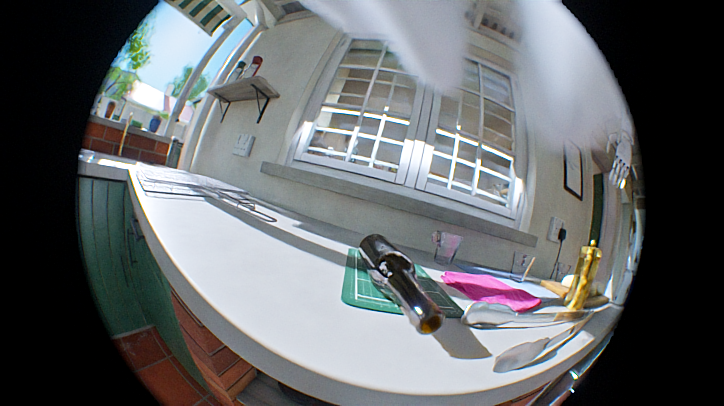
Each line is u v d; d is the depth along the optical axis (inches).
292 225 18.47
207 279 4.65
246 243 9.54
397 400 2.63
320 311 5.85
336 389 2.93
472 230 24.07
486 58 25.81
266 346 3.32
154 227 5.04
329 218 27.87
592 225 25.50
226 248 7.75
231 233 9.98
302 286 7.29
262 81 24.57
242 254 7.97
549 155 20.70
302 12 31.32
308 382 3.06
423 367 3.63
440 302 8.48
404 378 3.16
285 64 31.57
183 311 5.92
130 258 9.05
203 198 15.23
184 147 37.97
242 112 32.78
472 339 5.05
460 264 20.07
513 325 5.72
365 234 26.84
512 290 9.81
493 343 4.52
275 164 28.07
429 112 28.17
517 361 2.62
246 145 29.91
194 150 33.52
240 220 13.50
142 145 17.03
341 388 2.91
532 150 22.78
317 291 7.28
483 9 15.02
